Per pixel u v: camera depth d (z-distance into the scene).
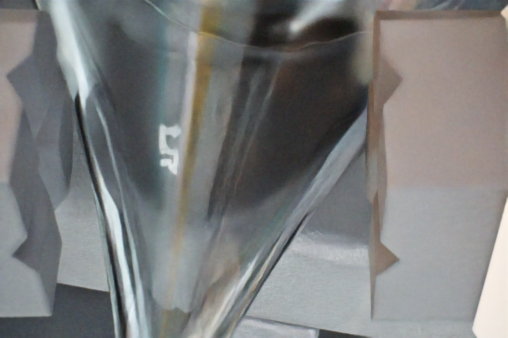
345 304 0.212
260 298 0.216
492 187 0.076
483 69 0.081
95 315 0.265
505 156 0.077
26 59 0.083
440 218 0.079
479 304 0.087
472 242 0.081
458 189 0.076
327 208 0.203
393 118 0.079
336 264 0.202
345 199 0.204
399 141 0.078
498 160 0.077
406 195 0.077
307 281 0.208
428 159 0.077
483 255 0.082
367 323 0.217
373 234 0.088
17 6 0.224
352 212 0.203
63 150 0.095
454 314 0.089
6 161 0.078
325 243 0.200
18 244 0.083
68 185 0.097
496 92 0.080
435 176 0.076
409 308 0.089
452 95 0.080
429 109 0.080
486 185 0.076
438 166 0.077
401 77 0.081
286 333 0.225
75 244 0.210
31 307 0.090
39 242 0.087
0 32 0.084
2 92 0.081
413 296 0.087
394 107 0.080
